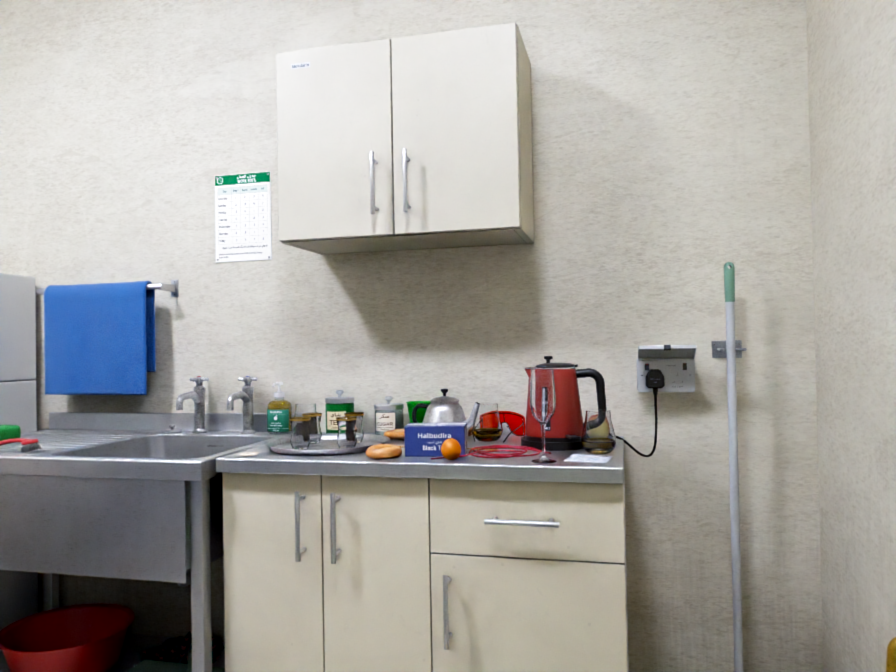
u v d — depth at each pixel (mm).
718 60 2034
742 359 2010
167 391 2461
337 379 2308
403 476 1674
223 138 2418
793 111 1985
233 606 1806
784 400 1982
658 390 2011
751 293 2006
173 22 2470
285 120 2034
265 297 2373
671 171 2062
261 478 1790
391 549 1705
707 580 2027
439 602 1675
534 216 2158
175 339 2455
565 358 2131
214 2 2432
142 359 2354
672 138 2063
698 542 2034
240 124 2403
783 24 1993
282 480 1776
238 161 2403
